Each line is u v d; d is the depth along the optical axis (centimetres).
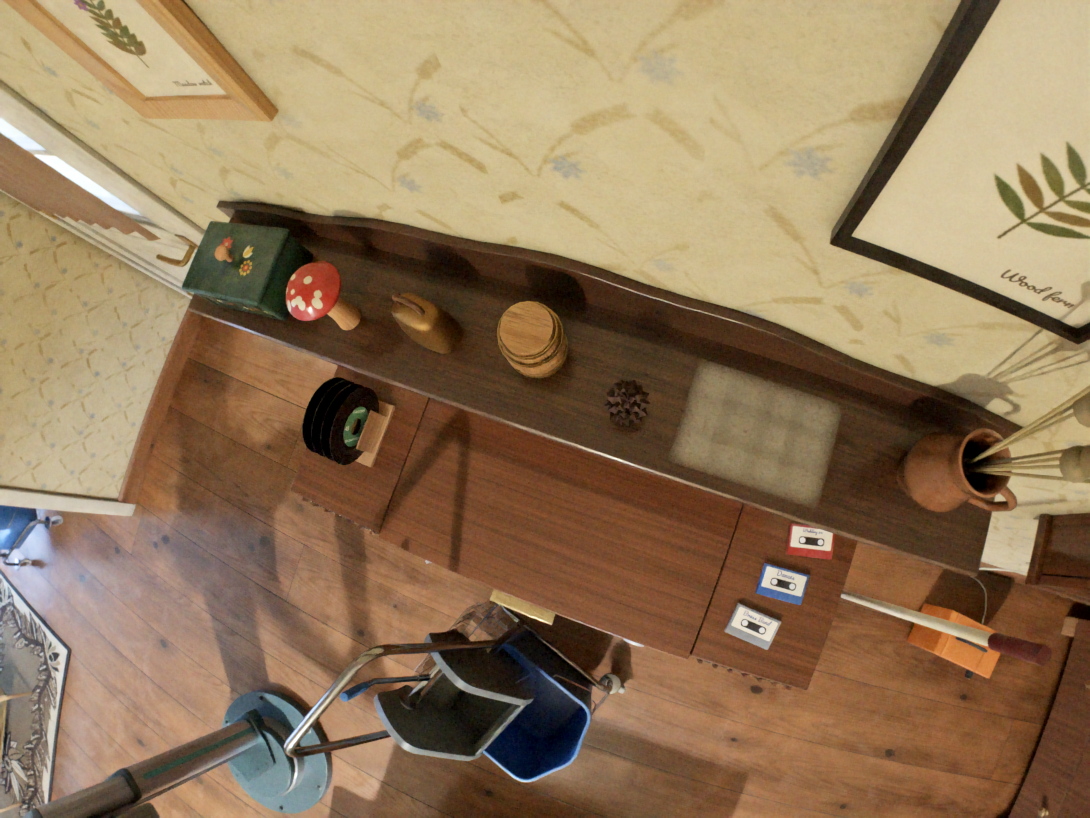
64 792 191.8
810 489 51.7
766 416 54.2
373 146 43.3
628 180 36.5
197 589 201.9
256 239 62.5
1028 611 144.2
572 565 108.3
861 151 24.5
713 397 55.6
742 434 54.2
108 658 203.2
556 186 40.8
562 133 33.8
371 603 188.1
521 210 46.8
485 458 116.3
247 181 59.9
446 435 118.9
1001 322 31.9
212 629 196.8
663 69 25.0
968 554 46.8
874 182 24.6
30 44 35.5
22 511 206.8
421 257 64.3
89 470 188.9
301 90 37.0
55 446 169.8
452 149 40.2
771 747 153.4
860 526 49.9
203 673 193.2
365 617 187.3
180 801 181.5
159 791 118.7
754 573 101.5
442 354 61.9
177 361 223.3
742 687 160.3
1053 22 11.9
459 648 111.4
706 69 23.9
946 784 136.1
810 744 151.0
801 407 53.7
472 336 61.8
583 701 134.8
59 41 31.9
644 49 24.1
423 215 54.8
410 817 167.1
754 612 99.0
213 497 209.6
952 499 41.1
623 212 41.1
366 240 64.7
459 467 116.8
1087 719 107.4
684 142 30.3
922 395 47.3
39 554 224.8
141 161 62.9
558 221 46.4
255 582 197.8
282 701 180.5
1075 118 14.7
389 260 66.1
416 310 53.9
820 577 98.8
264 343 221.0
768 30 20.0
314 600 192.0
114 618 207.0
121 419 200.9
